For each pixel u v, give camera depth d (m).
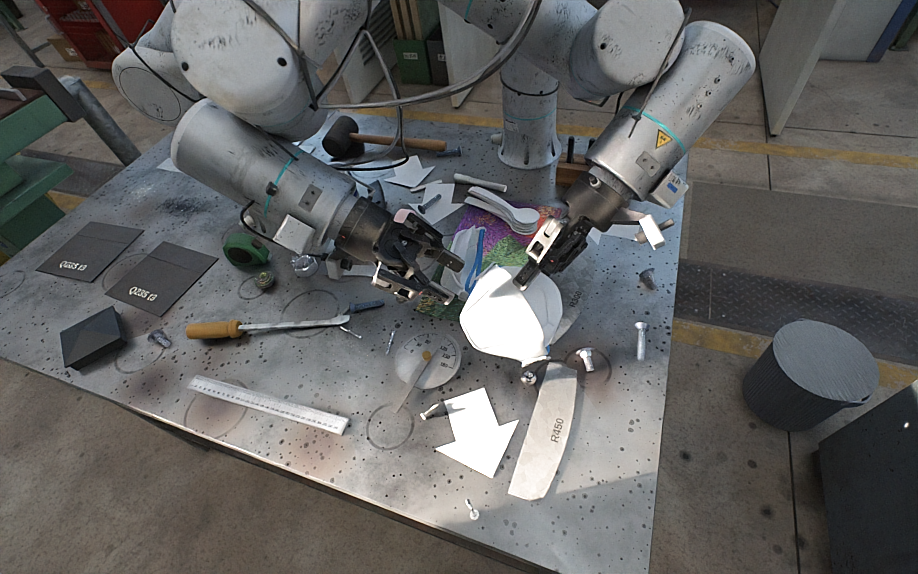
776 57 2.468
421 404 0.709
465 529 0.590
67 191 2.775
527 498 0.604
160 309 0.896
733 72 0.480
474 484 0.625
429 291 0.565
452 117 2.825
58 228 1.110
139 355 0.832
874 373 1.240
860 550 1.060
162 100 0.686
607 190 0.531
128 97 0.689
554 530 0.578
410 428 0.686
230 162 0.487
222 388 0.764
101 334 0.831
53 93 1.416
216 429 0.720
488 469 0.634
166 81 0.658
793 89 2.138
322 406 0.725
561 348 0.744
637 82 0.487
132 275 0.968
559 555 0.561
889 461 1.029
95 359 0.833
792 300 1.725
